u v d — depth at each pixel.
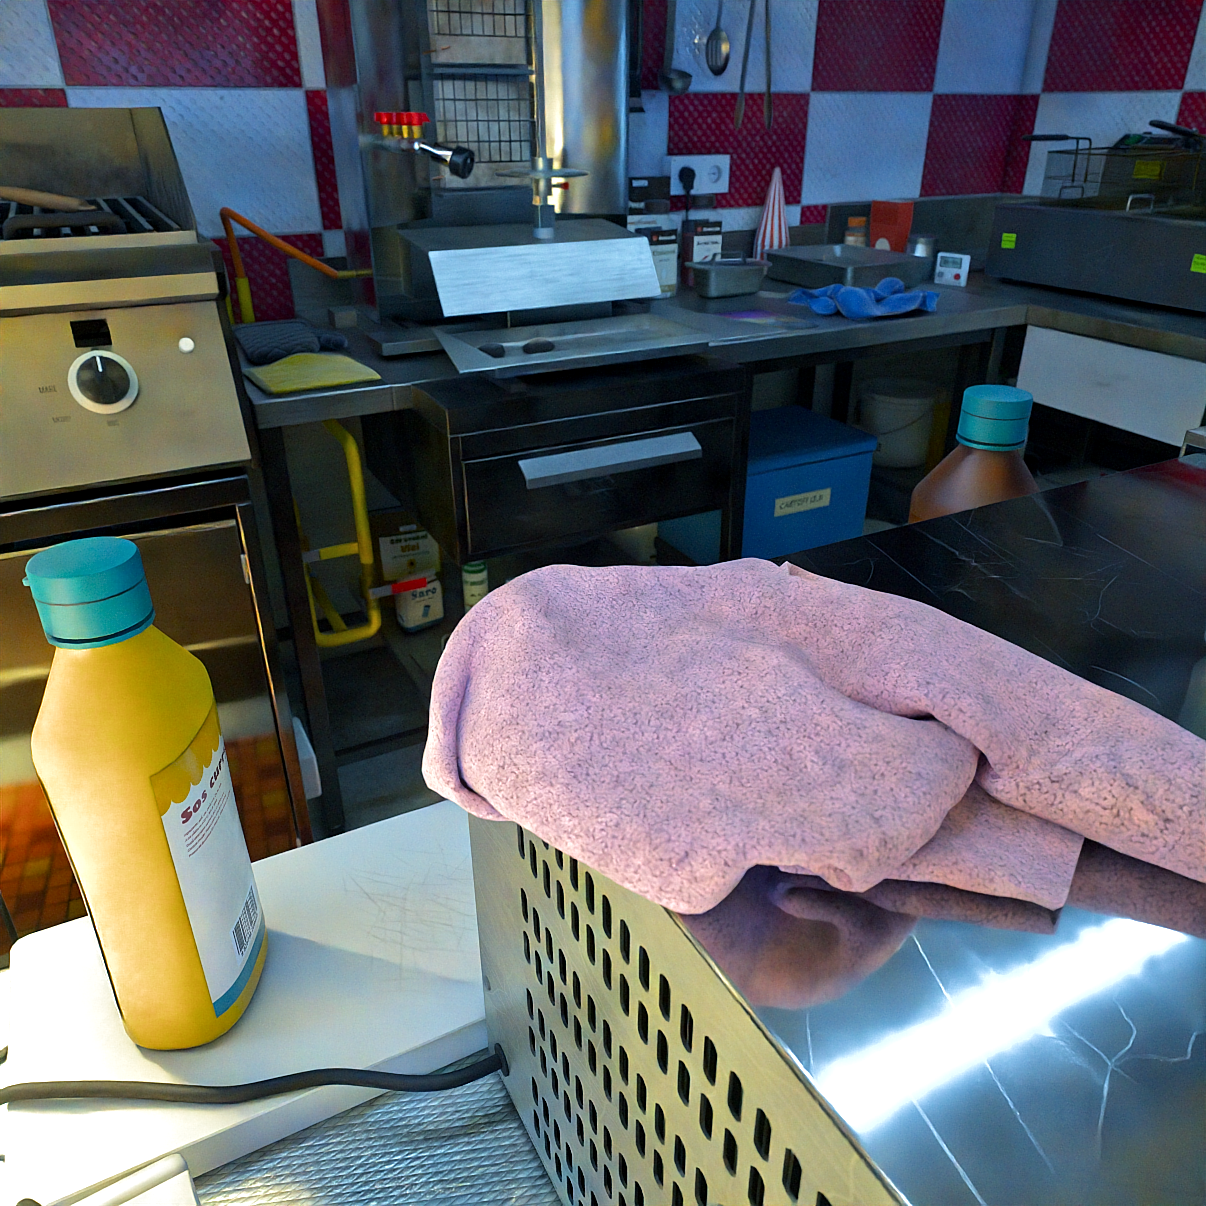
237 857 0.448
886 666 0.276
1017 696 0.274
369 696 2.168
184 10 1.667
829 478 2.097
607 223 1.766
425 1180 0.411
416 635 2.011
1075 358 1.938
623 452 1.457
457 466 1.355
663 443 1.490
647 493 1.529
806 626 0.304
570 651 0.279
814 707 0.252
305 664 1.569
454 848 0.564
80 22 1.607
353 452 1.548
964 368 2.289
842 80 2.337
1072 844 0.248
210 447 1.135
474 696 0.288
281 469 1.421
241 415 1.151
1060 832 0.252
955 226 2.684
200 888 0.413
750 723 0.252
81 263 1.036
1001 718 0.261
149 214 1.391
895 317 1.877
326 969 0.485
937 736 0.257
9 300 1.002
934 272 2.364
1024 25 2.529
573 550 2.183
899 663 0.275
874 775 0.239
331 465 2.127
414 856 0.558
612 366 1.526
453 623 2.058
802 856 0.214
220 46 1.713
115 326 1.086
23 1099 0.417
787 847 0.215
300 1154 0.422
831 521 2.154
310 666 1.574
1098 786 0.243
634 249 1.665
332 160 1.874
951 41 2.441
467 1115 0.438
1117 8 2.336
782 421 2.216
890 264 2.085
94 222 1.090
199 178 1.779
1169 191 2.113
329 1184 0.410
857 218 2.433
